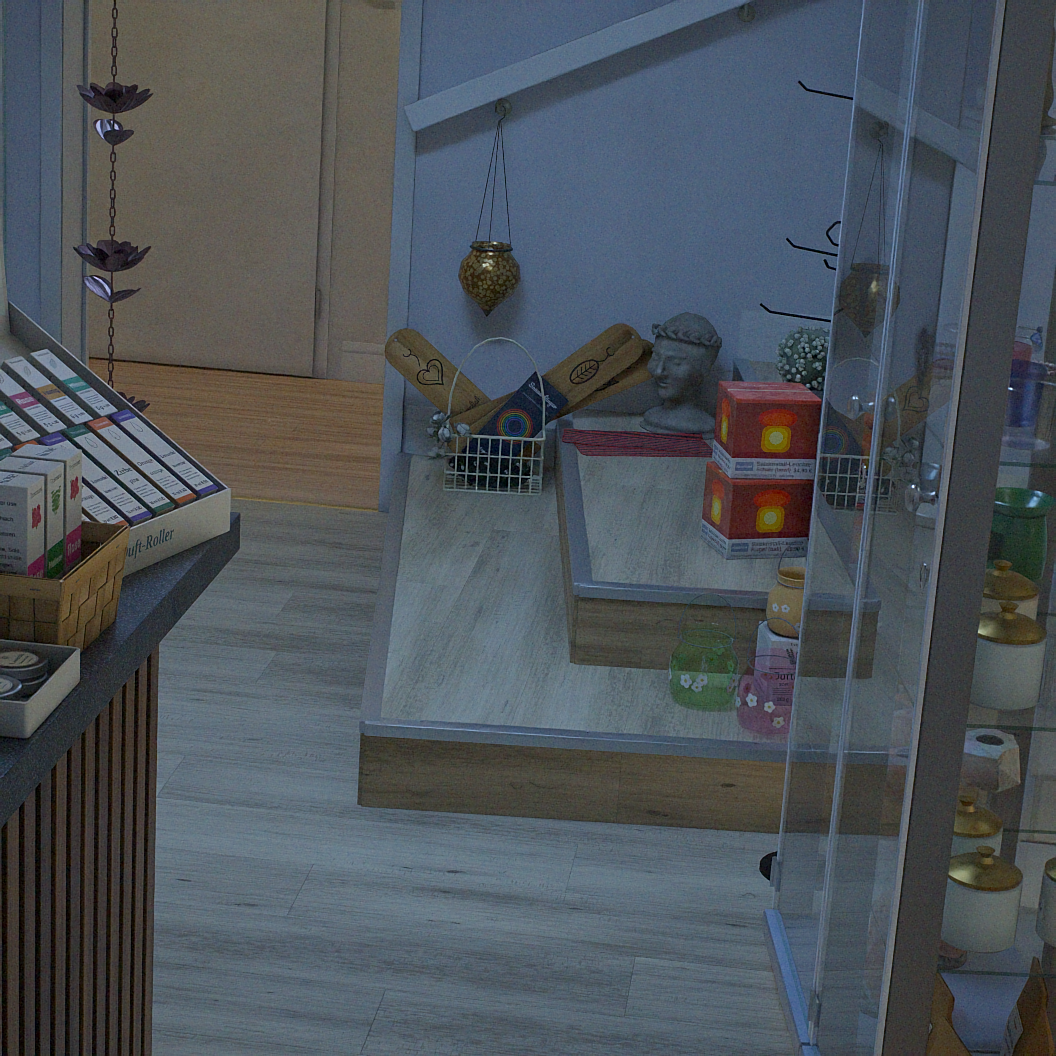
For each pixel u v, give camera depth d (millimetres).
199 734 4496
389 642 4591
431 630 4675
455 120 5725
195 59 7148
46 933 1952
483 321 5856
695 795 4197
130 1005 2263
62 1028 2026
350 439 6699
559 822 4203
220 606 5226
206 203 7269
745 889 3983
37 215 5926
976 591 2684
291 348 7363
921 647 2710
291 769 4360
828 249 5698
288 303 7324
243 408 6969
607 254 5769
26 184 5907
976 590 2683
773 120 5629
